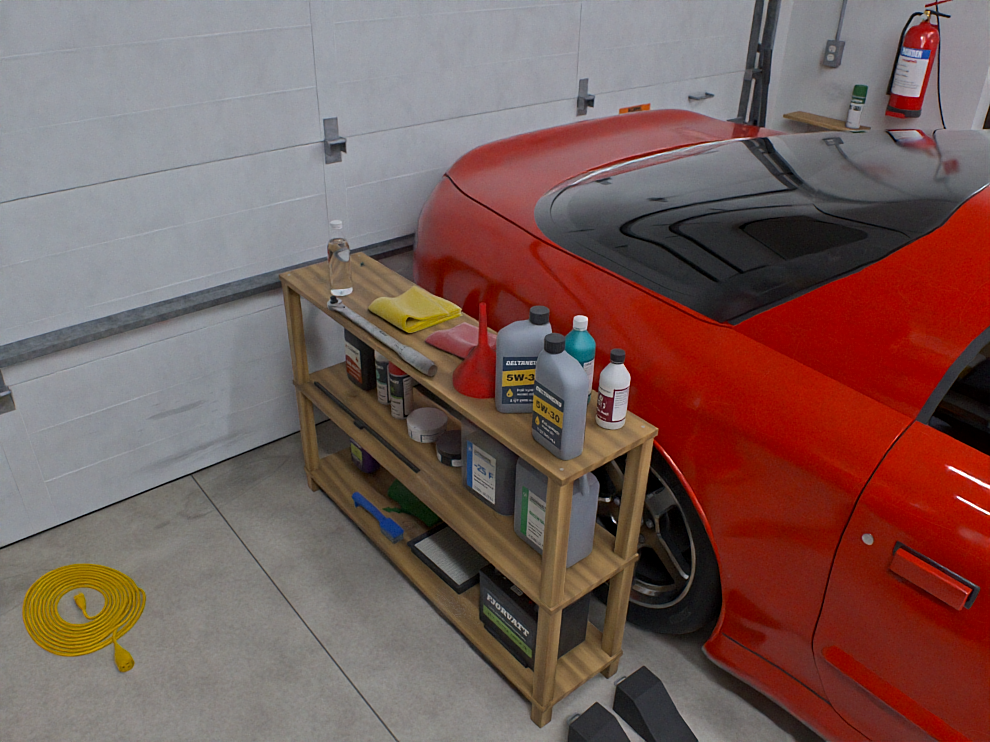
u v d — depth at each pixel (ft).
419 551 7.508
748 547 5.533
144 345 8.067
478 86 9.338
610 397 5.346
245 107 7.686
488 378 5.778
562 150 9.025
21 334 7.223
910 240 4.972
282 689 6.647
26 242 6.922
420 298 7.016
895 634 4.838
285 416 9.563
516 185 8.074
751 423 5.319
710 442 5.569
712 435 5.550
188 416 8.716
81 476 8.187
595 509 5.868
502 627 6.667
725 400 5.461
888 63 11.940
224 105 7.548
